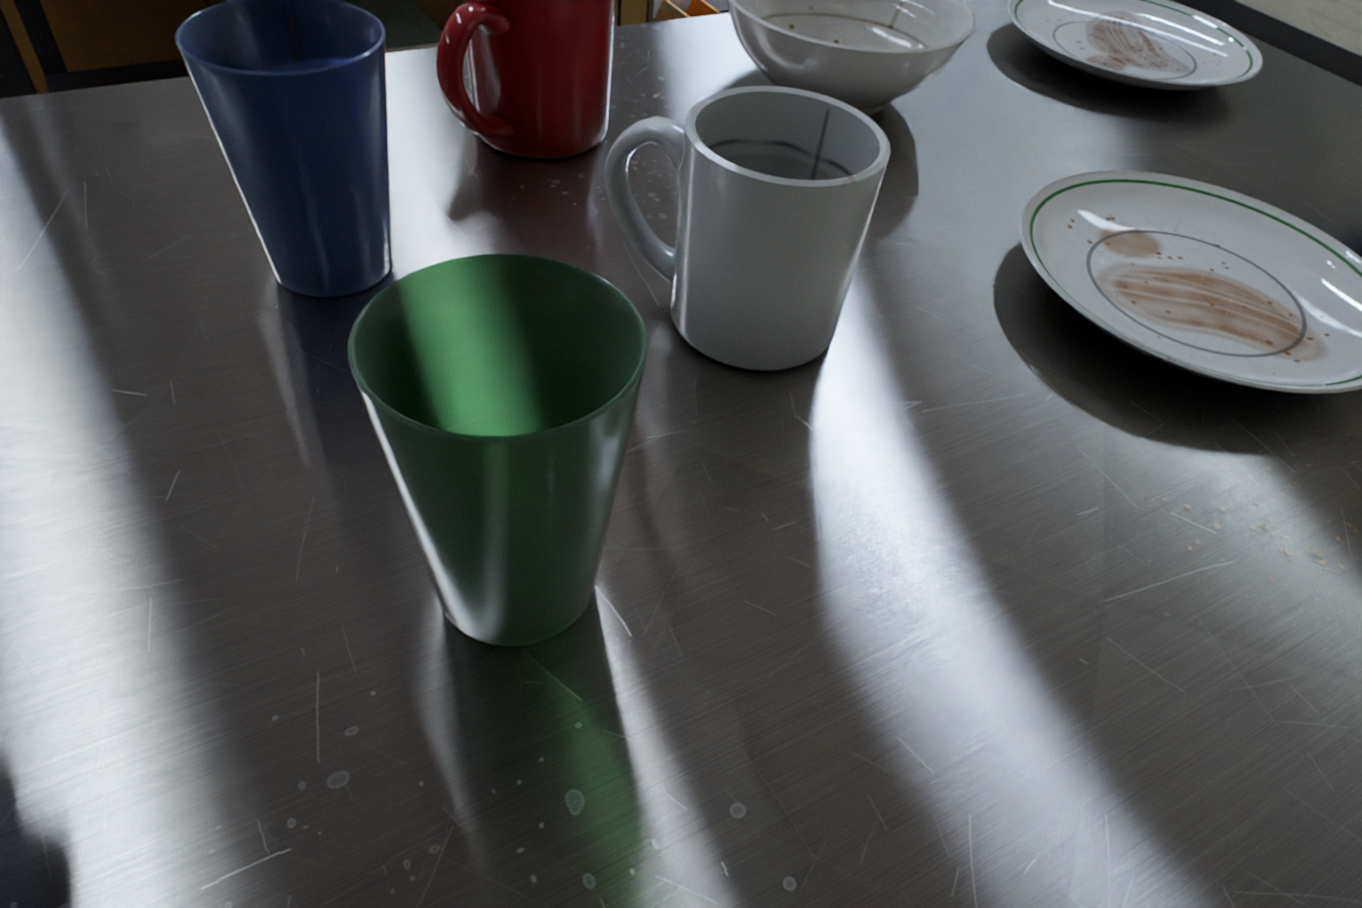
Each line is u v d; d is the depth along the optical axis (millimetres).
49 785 241
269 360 365
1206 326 430
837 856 247
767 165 394
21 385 343
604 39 467
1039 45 642
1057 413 386
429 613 289
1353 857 260
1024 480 356
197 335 371
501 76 462
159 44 2130
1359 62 3125
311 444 335
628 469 341
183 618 280
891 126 566
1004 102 607
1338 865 258
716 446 353
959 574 320
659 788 256
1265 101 649
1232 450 379
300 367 363
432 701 268
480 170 483
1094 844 256
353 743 257
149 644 272
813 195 322
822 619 301
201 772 247
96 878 226
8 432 326
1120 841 257
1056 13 713
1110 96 630
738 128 379
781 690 281
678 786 256
